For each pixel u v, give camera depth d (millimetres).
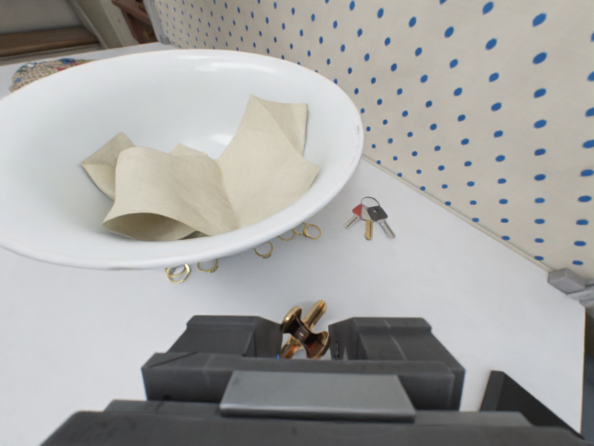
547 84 155
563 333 188
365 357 57
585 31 132
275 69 202
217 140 244
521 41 153
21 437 123
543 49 148
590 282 200
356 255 218
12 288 172
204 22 401
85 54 469
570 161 169
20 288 172
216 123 238
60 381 140
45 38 1105
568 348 181
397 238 236
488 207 233
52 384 139
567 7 132
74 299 171
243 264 202
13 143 114
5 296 168
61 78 149
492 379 158
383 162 297
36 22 1147
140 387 142
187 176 180
